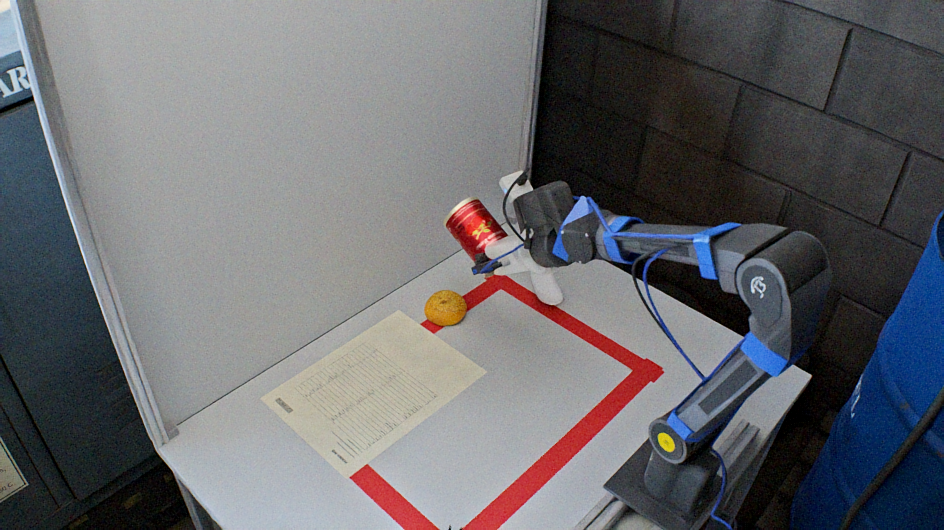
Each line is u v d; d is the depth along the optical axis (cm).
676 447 89.5
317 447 107.6
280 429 109.9
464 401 115.8
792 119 183.4
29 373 128.9
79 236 82.6
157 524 180.2
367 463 105.9
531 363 122.8
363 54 104.2
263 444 107.6
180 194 91.8
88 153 79.6
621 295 137.0
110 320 89.7
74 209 79.2
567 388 118.7
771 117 187.2
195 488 100.8
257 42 90.0
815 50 170.9
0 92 105.3
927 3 147.6
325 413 112.7
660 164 218.3
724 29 185.1
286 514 98.5
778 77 180.8
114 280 89.8
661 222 227.8
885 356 141.6
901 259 178.5
